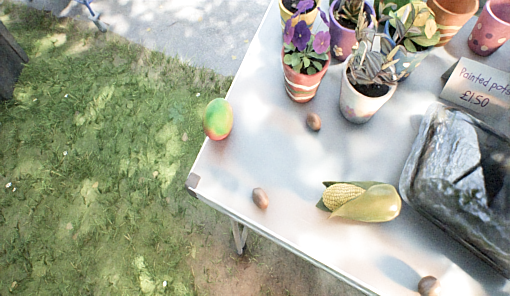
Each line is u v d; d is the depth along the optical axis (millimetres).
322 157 512
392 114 549
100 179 1287
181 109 1451
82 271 1104
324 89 585
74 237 1166
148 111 1459
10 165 1340
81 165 1325
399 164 499
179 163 1310
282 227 455
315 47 441
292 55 501
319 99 573
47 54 1689
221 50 1649
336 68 611
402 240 439
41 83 1580
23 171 1322
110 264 1112
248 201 478
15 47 1572
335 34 570
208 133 480
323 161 508
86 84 1564
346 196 419
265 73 612
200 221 1179
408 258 426
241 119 558
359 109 495
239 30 1724
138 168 1306
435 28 491
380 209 410
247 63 628
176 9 1842
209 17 1792
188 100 1483
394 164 500
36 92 1550
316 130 526
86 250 1141
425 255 427
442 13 560
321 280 1056
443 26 578
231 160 516
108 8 1875
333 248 437
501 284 405
